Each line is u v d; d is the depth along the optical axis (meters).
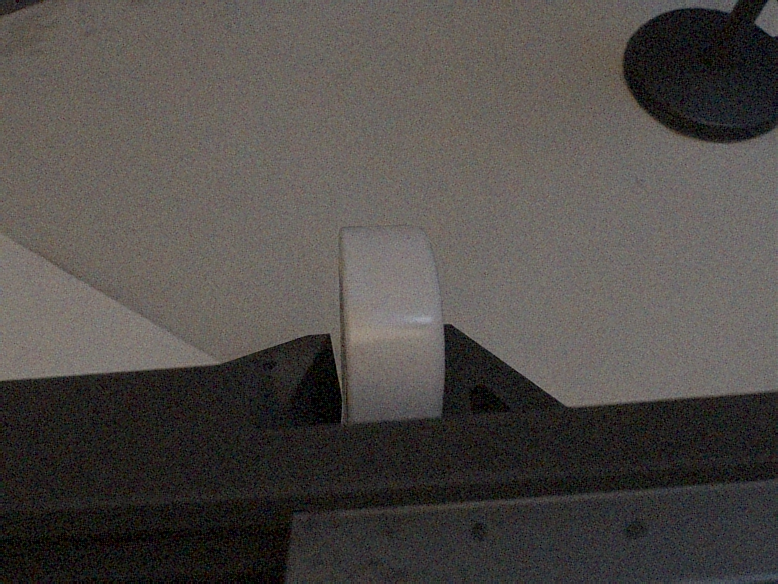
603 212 0.290
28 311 0.248
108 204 0.294
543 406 0.087
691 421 0.050
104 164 0.304
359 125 0.313
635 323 0.266
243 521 0.050
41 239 0.286
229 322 0.268
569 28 0.341
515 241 0.284
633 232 0.286
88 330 0.244
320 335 0.106
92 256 0.282
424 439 0.051
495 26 0.342
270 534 0.057
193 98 0.321
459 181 0.298
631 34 0.339
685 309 0.269
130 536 0.057
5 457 0.054
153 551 0.057
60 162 0.305
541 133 0.310
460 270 0.278
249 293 0.274
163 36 0.340
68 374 0.237
